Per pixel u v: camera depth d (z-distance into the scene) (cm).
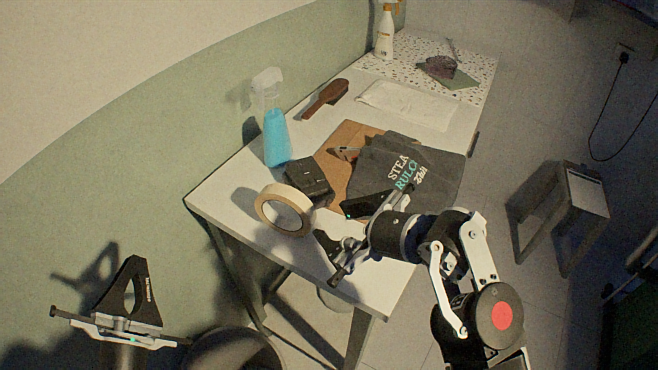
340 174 70.6
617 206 133.0
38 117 34.8
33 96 33.0
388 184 67.1
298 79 90.7
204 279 87.0
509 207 177.6
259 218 62.9
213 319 98.7
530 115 139.2
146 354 29.4
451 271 29.6
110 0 37.3
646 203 120.0
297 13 77.5
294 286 126.3
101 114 44.5
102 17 37.6
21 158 34.2
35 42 30.2
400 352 123.1
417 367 118.0
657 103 93.3
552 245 156.5
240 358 111.7
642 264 93.8
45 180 38.9
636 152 112.0
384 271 54.3
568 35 105.6
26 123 33.4
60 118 38.2
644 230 127.5
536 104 133.9
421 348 123.8
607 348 103.7
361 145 77.6
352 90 97.5
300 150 77.2
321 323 115.1
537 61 121.5
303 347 108.5
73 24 34.1
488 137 160.8
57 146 39.2
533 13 109.4
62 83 36.4
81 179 45.0
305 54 88.5
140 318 31.3
